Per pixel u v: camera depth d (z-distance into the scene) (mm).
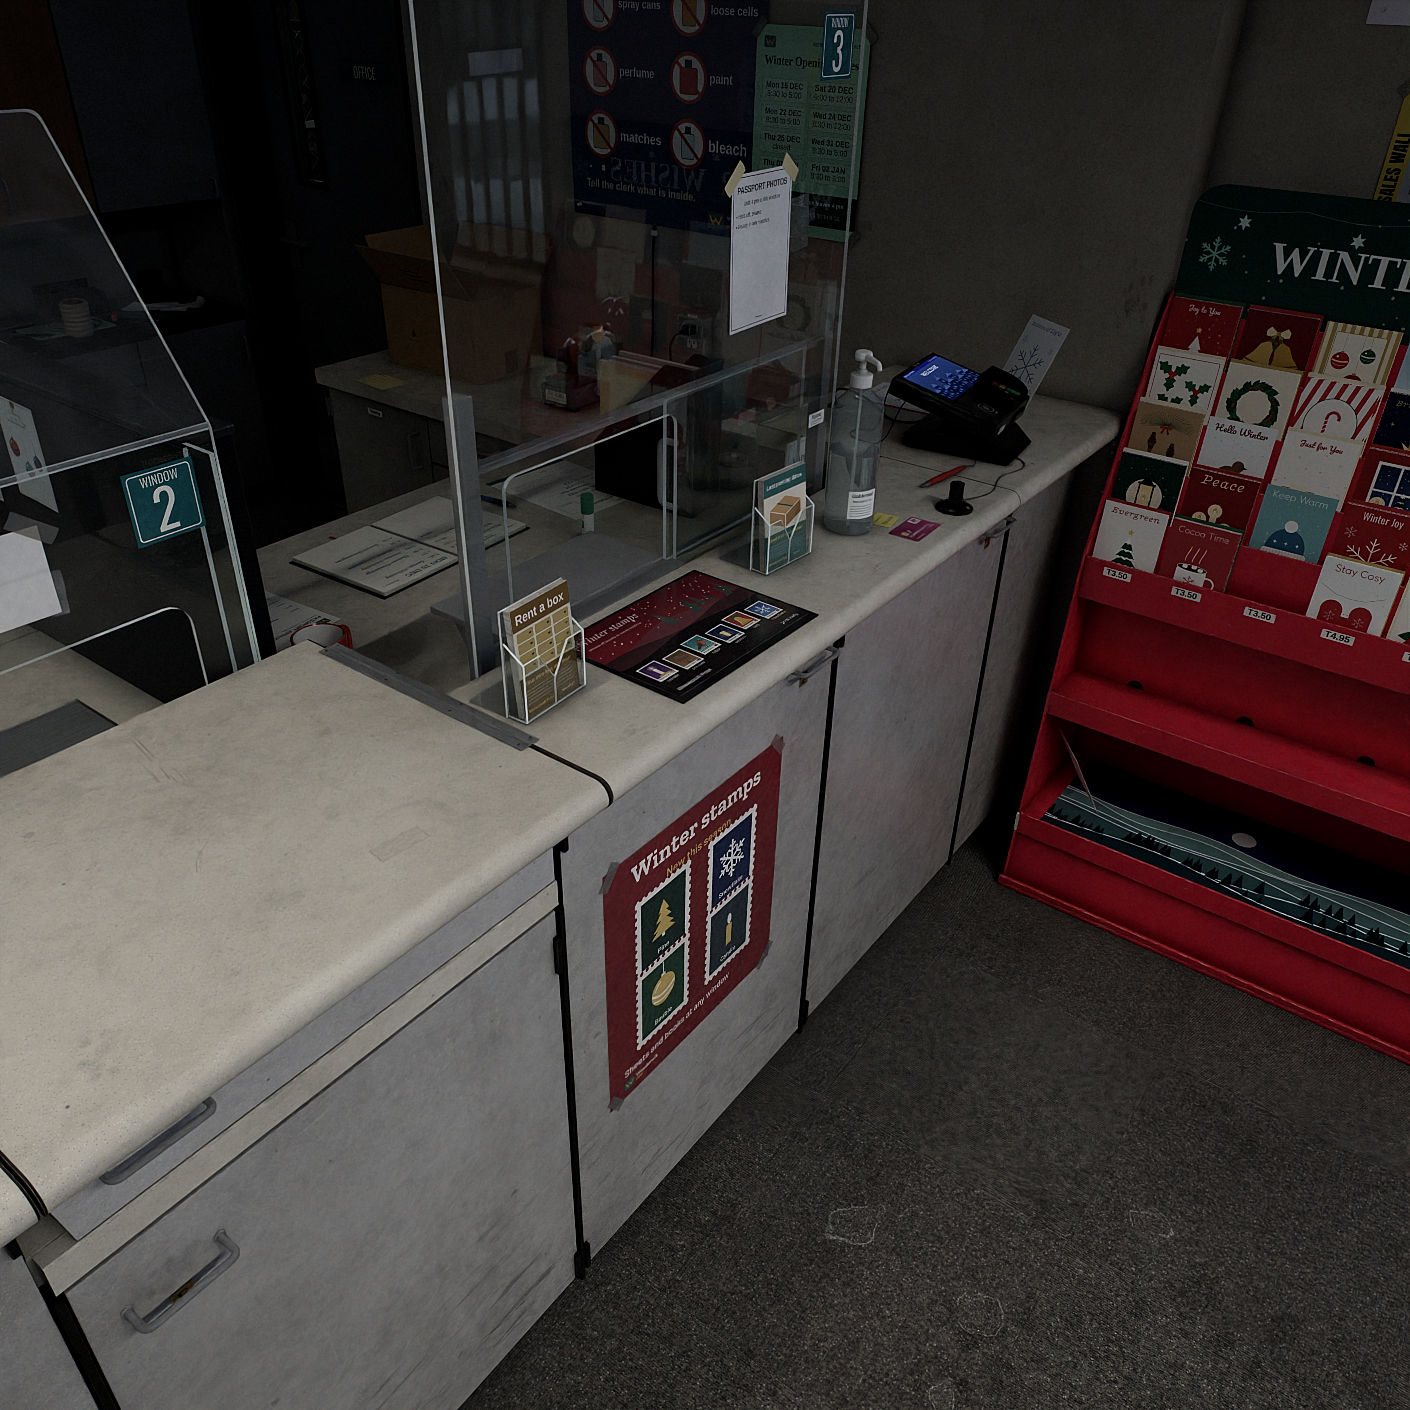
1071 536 2576
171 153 3849
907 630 2028
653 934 1642
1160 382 2303
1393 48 1993
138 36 3647
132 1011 967
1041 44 2194
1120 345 2339
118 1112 882
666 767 1515
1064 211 2295
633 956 1616
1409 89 2002
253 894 1092
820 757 1909
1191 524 2272
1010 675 2615
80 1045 935
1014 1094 2250
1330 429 2153
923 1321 1865
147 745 1295
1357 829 2548
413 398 2959
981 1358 1817
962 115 2335
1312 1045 2372
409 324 3110
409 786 1241
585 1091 1638
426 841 1164
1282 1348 1841
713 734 1588
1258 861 2554
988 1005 2445
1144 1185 2086
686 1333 1840
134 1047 935
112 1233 1014
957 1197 2057
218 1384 1201
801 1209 2030
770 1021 2132
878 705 2037
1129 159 2186
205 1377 1180
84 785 1230
